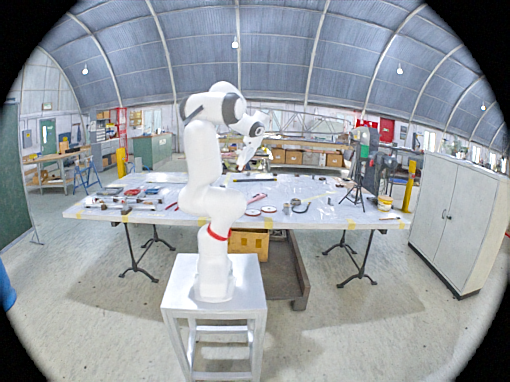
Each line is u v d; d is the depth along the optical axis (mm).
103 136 6194
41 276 1630
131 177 2282
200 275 863
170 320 802
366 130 3315
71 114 7485
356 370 1089
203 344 1331
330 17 5064
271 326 1511
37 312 1201
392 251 2426
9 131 1488
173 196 1718
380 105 8008
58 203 3594
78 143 7819
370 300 1701
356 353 1219
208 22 5558
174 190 1860
